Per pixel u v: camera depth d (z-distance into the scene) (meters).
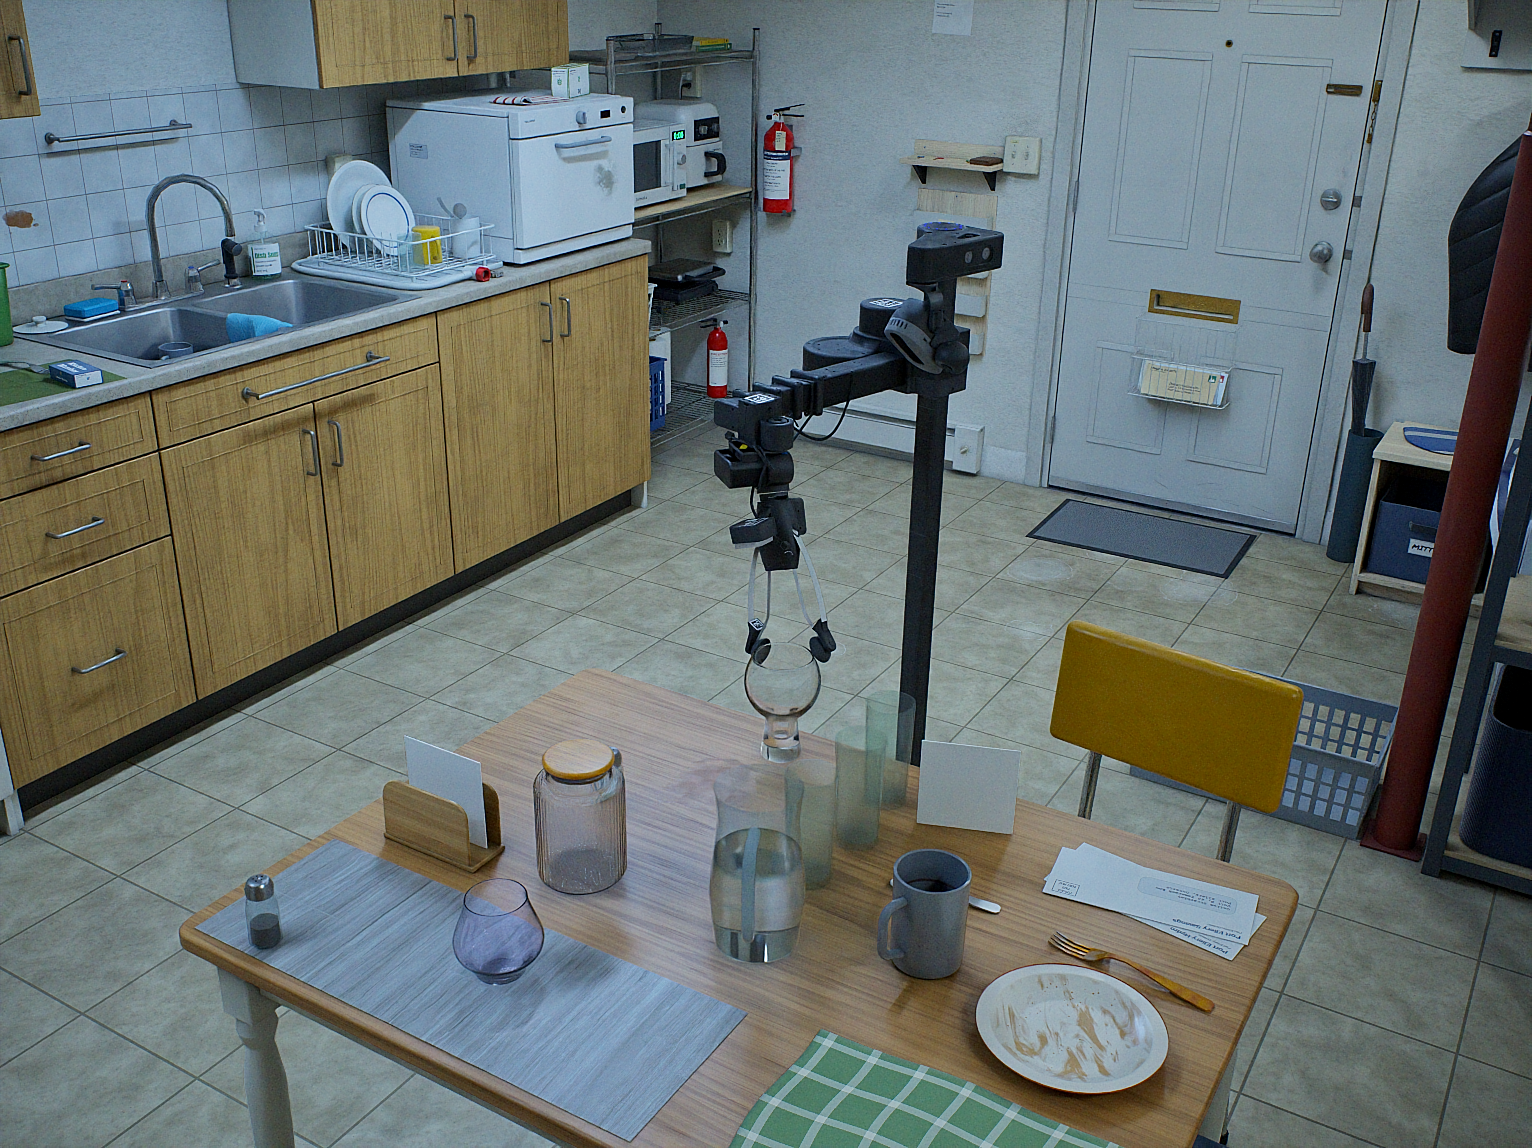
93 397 3.059
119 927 2.863
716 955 1.658
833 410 5.611
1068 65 4.718
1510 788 2.972
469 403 4.093
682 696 2.223
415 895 1.750
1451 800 3.021
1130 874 1.813
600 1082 1.470
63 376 3.072
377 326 3.712
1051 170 4.879
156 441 3.231
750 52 5.226
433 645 4.020
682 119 5.161
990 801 1.877
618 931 1.695
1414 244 4.383
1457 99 4.199
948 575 4.527
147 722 3.376
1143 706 2.217
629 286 4.625
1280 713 2.094
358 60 3.857
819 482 5.282
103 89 3.608
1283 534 4.882
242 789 3.330
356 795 3.316
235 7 3.842
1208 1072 1.500
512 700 3.740
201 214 3.921
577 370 4.488
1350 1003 2.721
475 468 4.176
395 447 3.879
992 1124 1.426
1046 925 1.720
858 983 1.618
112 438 3.132
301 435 3.588
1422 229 4.358
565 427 4.498
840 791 1.982
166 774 3.384
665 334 5.515
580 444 4.584
